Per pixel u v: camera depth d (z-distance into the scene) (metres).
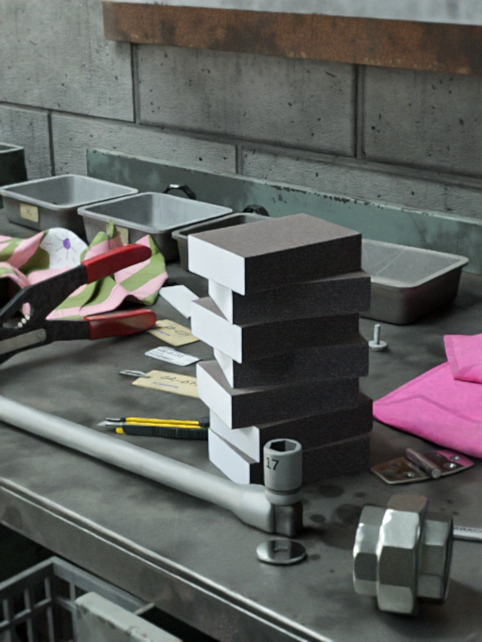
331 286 0.841
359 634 0.707
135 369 1.112
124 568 0.825
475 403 1.013
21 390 1.069
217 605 0.764
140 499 0.871
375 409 0.993
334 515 0.844
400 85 1.401
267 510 0.811
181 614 0.793
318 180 1.524
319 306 0.844
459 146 1.367
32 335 1.118
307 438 0.881
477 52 1.299
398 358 1.127
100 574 0.847
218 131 1.624
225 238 0.846
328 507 0.855
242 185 1.587
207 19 1.560
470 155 1.360
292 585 0.759
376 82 1.424
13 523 0.911
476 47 1.298
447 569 0.738
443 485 0.884
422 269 1.304
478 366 1.059
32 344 1.122
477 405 1.009
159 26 1.624
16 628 2.114
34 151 1.917
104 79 1.758
